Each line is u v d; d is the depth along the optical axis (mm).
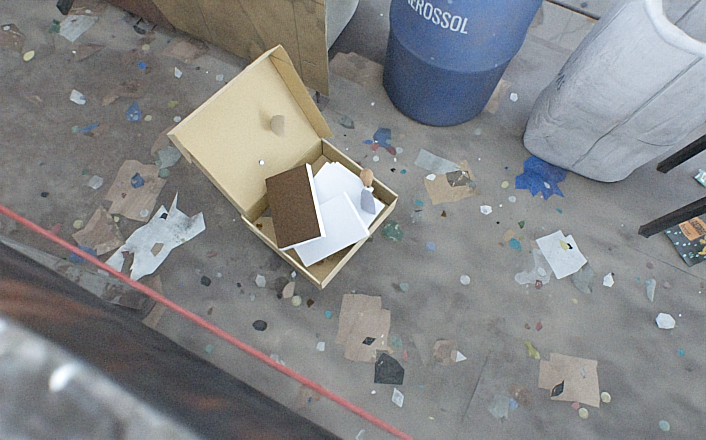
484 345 1140
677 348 1154
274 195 1126
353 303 1169
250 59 1335
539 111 1241
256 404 459
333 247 1127
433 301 1180
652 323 1177
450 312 1170
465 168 1338
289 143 1176
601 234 1271
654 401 1101
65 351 283
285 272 1196
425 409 1076
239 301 1162
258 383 1085
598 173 1286
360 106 1414
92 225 1226
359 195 1159
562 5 1382
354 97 1427
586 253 1247
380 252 1228
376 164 1334
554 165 1353
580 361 1131
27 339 284
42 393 272
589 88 1036
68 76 1420
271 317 1149
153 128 1356
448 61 1098
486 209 1287
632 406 1095
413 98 1295
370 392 1086
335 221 1102
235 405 399
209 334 1126
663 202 1318
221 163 1060
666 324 1174
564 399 1094
